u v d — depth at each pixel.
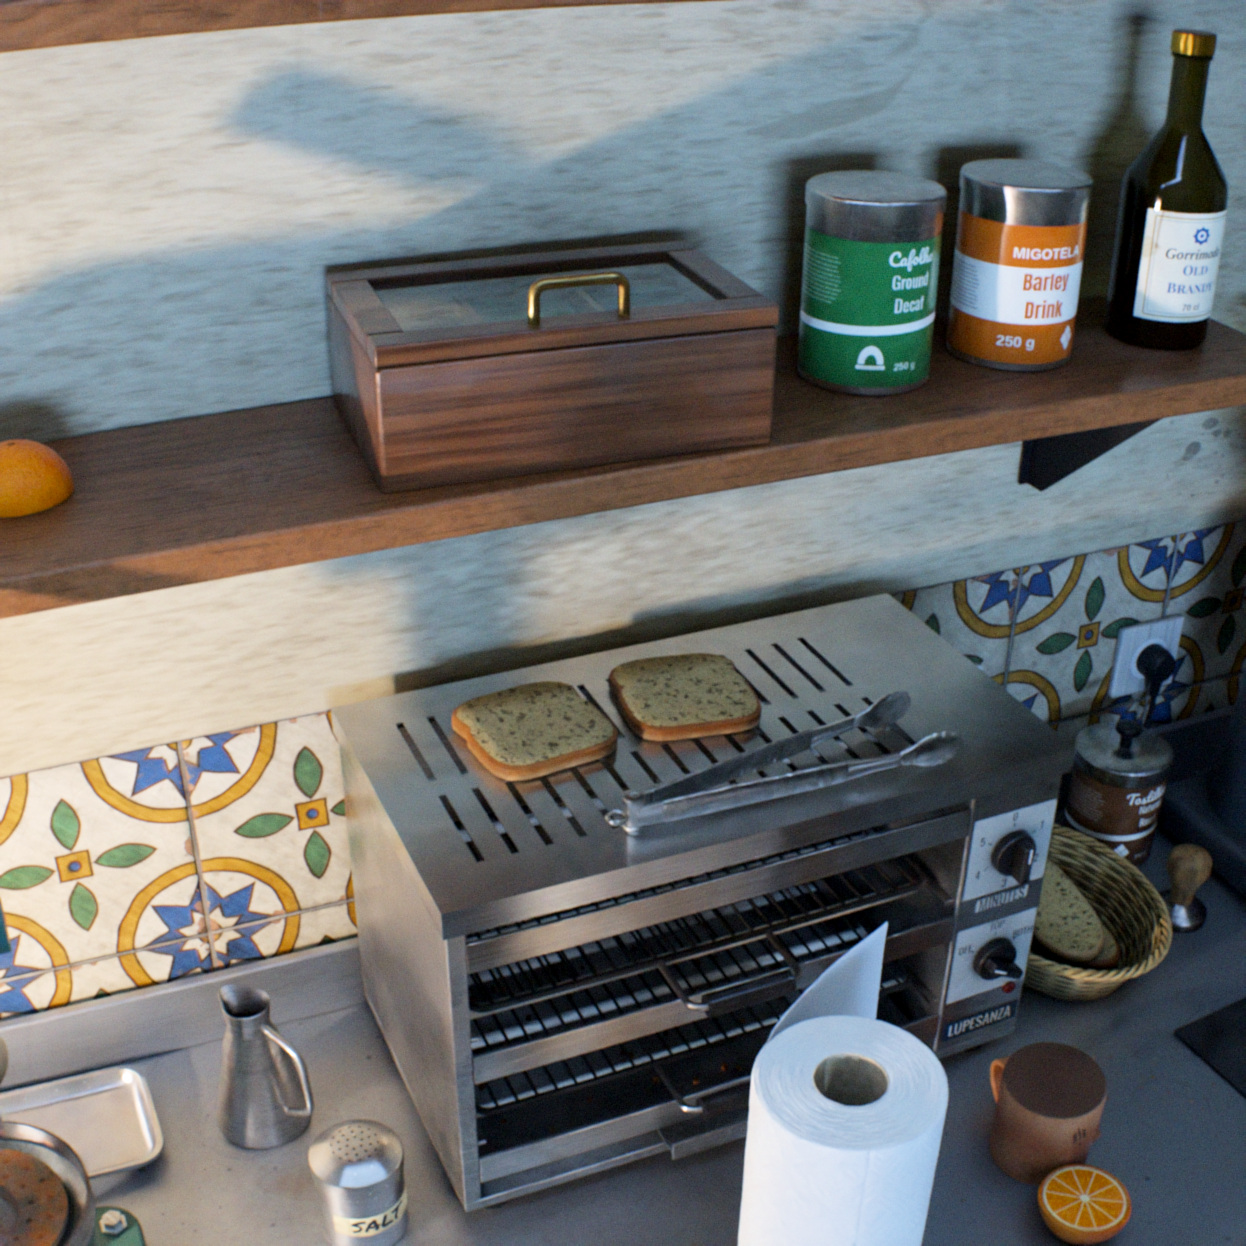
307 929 1.398
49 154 1.021
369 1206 1.153
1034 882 1.291
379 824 1.190
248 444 1.099
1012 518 1.520
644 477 1.072
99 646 1.197
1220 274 1.491
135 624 1.201
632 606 1.384
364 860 1.275
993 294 1.225
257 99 1.063
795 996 1.400
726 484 1.102
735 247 1.267
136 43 1.012
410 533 1.019
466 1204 1.191
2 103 0.993
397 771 1.189
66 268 1.061
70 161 1.029
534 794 1.166
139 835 1.285
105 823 1.267
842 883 1.441
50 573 0.931
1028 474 1.495
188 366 1.129
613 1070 1.232
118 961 1.331
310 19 0.848
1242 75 1.395
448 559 1.289
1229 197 1.453
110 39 0.810
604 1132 1.215
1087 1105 1.209
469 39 1.104
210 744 1.275
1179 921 1.525
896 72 1.253
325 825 1.356
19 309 1.059
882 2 1.219
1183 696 1.747
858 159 1.275
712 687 1.276
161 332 1.109
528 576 1.327
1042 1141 1.213
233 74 1.048
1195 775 1.679
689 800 1.126
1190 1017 1.420
